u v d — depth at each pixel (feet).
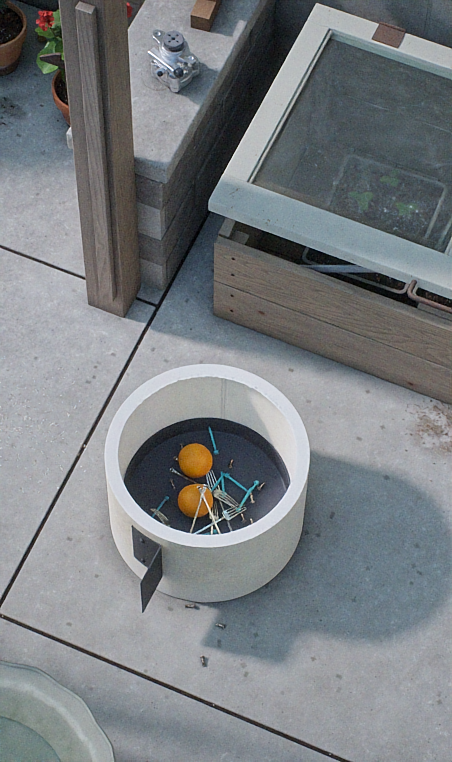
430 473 12.727
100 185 11.897
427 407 12.984
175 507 12.410
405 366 12.817
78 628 12.128
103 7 10.485
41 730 9.826
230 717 11.836
